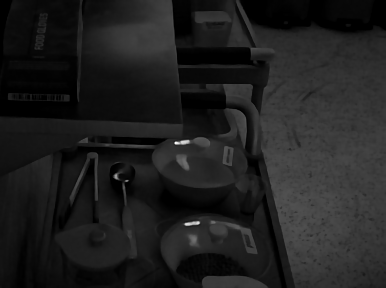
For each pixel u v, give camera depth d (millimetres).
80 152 1863
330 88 4157
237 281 1269
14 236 1553
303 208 3258
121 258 1297
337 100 4052
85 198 1716
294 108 3953
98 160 1842
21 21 1027
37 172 1960
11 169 1087
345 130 3806
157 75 1061
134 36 1159
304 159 3568
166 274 1530
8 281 1489
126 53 1110
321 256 3010
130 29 1178
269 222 1684
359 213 3255
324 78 4248
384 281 2915
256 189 1648
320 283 2882
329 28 4807
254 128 1866
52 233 1606
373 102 4059
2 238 1385
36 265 2029
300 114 3906
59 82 971
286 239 3082
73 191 1691
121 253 1308
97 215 1614
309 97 4059
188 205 1705
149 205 1711
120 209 1692
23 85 969
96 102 990
